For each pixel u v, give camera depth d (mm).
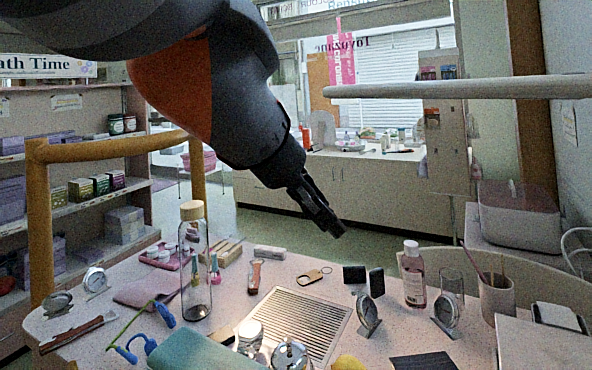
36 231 1278
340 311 671
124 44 210
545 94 280
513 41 1331
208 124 350
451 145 1785
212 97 336
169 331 647
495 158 2501
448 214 2224
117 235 2014
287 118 429
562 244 702
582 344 447
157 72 323
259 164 406
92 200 1873
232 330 622
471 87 331
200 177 1752
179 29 233
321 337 607
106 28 194
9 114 1794
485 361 532
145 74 324
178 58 324
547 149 1275
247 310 692
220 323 660
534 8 1296
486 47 2532
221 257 862
